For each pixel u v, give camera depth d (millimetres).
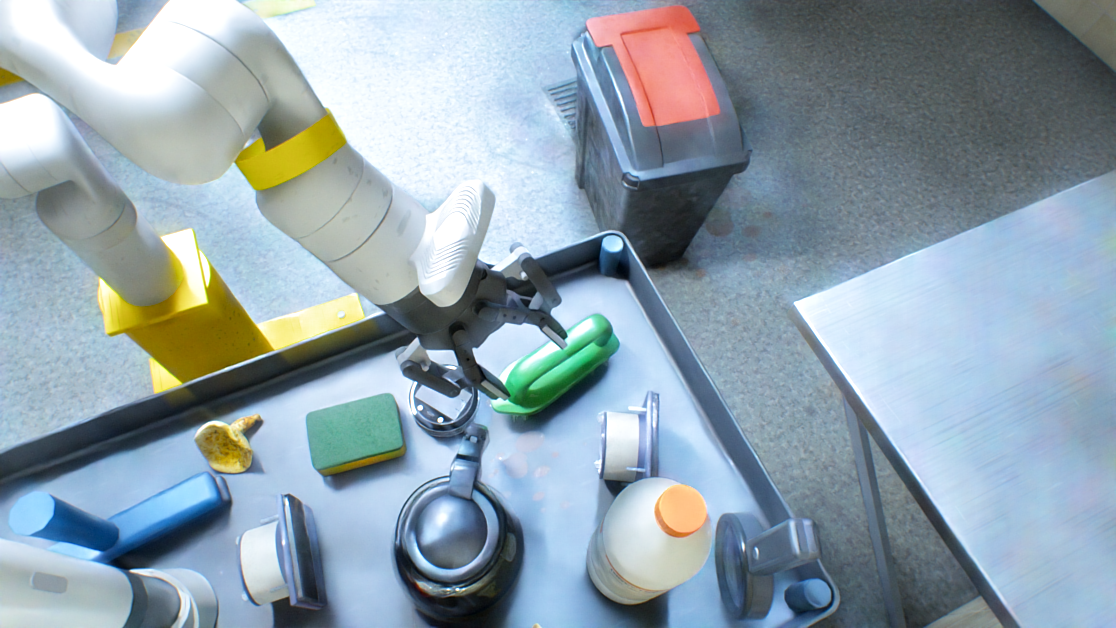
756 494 721
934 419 791
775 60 2130
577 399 775
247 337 1152
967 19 2245
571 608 672
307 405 763
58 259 1723
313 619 661
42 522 554
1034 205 943
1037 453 775
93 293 1680
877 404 798
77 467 724
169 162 348
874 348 833
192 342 1029
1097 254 907
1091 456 775
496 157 1917
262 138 432
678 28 1448
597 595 679
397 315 479
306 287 1704
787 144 1969
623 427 689
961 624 1251
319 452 706
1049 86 2109
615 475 689
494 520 590
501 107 2006
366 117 1974
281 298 1688
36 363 1590
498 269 521
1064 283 884
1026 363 829
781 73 2104
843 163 1941
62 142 717
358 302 1674
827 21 2222
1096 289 881
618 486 730
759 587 602
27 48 335
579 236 1799
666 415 769
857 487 1505
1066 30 2233
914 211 1867
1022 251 906
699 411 772
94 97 333
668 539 489
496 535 584
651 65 1399
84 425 695
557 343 575
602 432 705
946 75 2119
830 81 2093
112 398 1555
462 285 424
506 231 1800
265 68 372
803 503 1485
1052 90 2101
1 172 701
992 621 1170
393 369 786
